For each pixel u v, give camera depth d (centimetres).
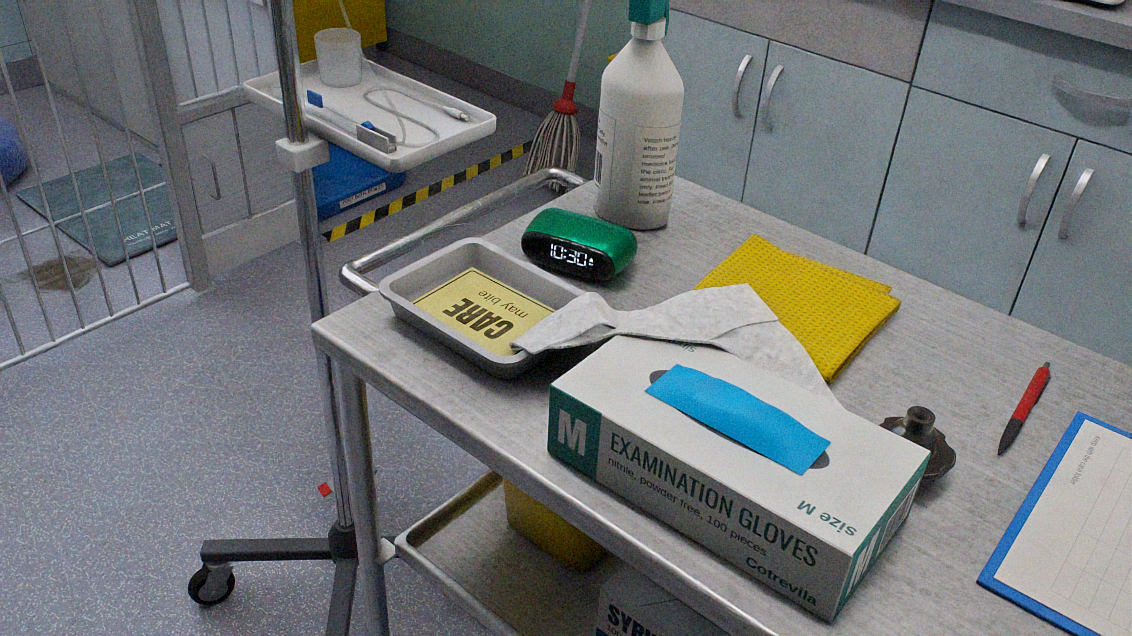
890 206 191.3
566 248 90.3
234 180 230.7
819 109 192.7
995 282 183.5
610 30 290.6
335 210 265.7
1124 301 169.1
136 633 157.9
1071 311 176.1
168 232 253.0
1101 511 70.1
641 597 87.3
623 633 89.0
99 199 265.0
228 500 181.9
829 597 60.6
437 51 345.5
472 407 76.7
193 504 180.7
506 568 101.2
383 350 82.0
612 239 90.4
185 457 190.4
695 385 67.7
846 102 188.2
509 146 306.2
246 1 213.7
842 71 186.1
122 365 211.9
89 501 180.2
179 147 214.1
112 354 214.8
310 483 186.3
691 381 68.0
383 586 105.0
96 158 287.6
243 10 228.5
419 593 166.8
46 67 322.3
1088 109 160.0
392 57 361.2
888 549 66.8
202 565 160.7
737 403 66.1
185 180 218.8
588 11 262.5
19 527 174.5
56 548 171.1
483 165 294.9
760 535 62.1
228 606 162.9
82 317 225.1
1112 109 157.6
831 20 183.2
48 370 209.5
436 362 81.1
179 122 212.1
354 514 97.9
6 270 239.0
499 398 77.7
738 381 70.5
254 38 218.8
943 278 190.3
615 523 67.6
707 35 202.8
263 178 236.8
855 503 61.3
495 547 103.4
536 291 87.7
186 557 170.8
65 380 207.1
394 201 274.8
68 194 266.4
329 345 83.7
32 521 175.7
